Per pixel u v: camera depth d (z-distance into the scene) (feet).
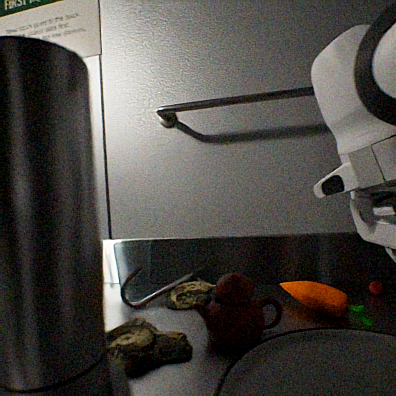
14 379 0.396
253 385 0.800
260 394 0.762
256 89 1.860
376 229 1.214
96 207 0.497
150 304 1.554
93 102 2.122
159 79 2.005
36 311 0.398
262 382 0.811
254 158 1.872
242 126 1.885
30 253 0.397
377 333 0.985
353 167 1.020
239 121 1.888
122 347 0.988
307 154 1.799
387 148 0.940
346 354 0.918
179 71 1.972
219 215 1.930
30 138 0.399
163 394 0.824
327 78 1.010
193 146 1.960
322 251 1.692
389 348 0.930
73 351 0.423
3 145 0.393
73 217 0.434
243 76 1.877
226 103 1.675
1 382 0.408
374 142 0.956
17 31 2.251
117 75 2.075
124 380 0.541
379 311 1.274
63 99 0.429
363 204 1.237
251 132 1.873
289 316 1.293
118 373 0.564
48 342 0.403
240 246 1.799
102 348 0.479
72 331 0.423
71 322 0.423
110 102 2.091
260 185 1.867
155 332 1.110
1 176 0.394
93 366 0.451
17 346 0.395
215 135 1.925
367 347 0.948
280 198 1.841
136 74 2.042
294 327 1.184
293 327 1.185
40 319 0.400
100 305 0.483
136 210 2.061
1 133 0.393
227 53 1.896
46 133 0.409
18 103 0.395
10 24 2.266
